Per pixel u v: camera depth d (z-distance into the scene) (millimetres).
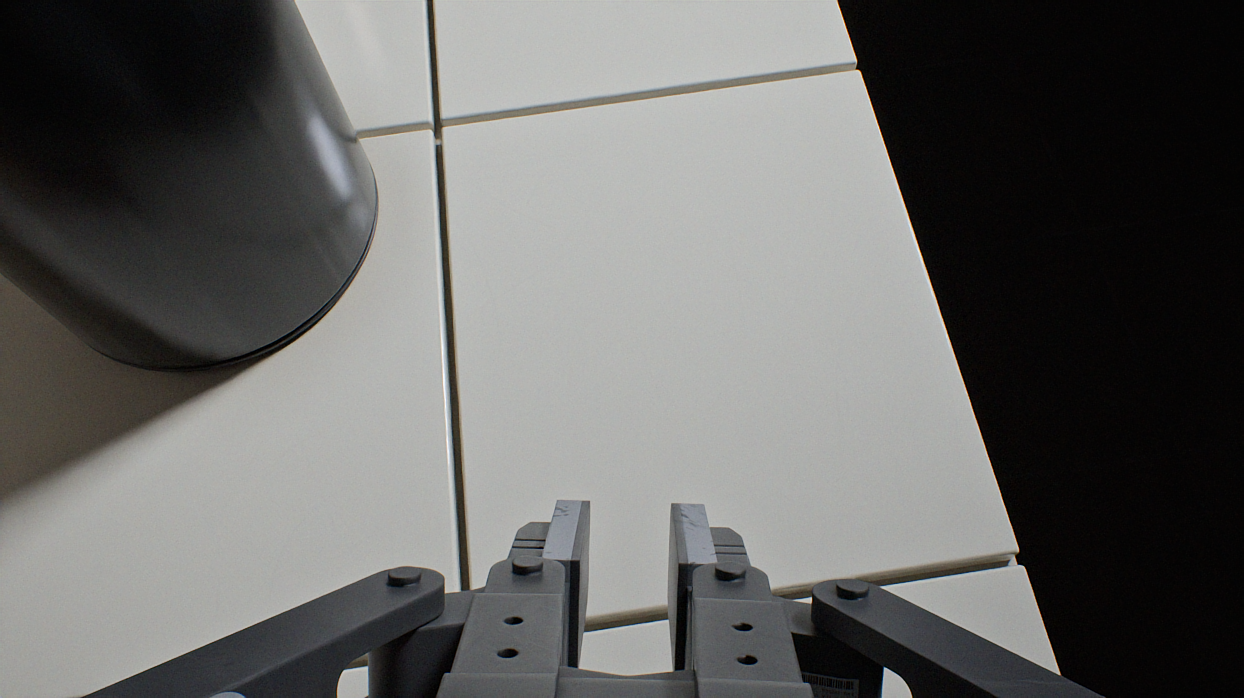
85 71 206
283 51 257
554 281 325
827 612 141
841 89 359
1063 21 1488
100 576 285
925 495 286
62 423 308
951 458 291
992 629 268
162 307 277
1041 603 1089
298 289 302
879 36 1489
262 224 273
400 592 141
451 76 369
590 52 372
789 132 351
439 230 340
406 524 289
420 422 304
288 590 281
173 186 242
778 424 299
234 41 235
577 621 160
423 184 346
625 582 278
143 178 235
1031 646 266
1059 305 1262
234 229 266
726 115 355
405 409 306
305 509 292
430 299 324
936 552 278
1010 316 1257
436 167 355
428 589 142
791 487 289
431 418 304
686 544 168
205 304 282
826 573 277
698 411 302
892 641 130
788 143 348
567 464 295
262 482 297
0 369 318
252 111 249
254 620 277
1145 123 1392
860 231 330
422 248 334
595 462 295
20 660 275
